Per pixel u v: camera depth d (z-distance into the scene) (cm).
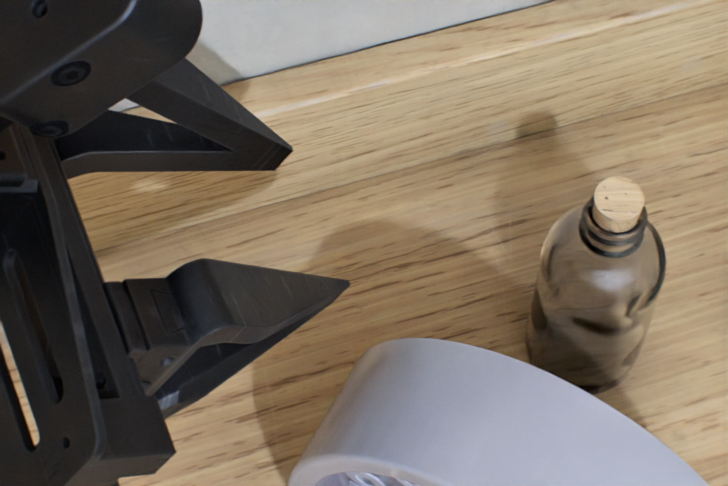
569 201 74.4
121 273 72.4
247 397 70.2
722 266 73.3
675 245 73.6
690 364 71.3
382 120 71.5
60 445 46.9
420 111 71.8
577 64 72.5
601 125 76.1
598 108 75.6
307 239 73.3
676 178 75.0
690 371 71.2
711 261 73.3
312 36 69.0
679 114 76.4
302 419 69.8
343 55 70.1
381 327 71.7
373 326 71.7
